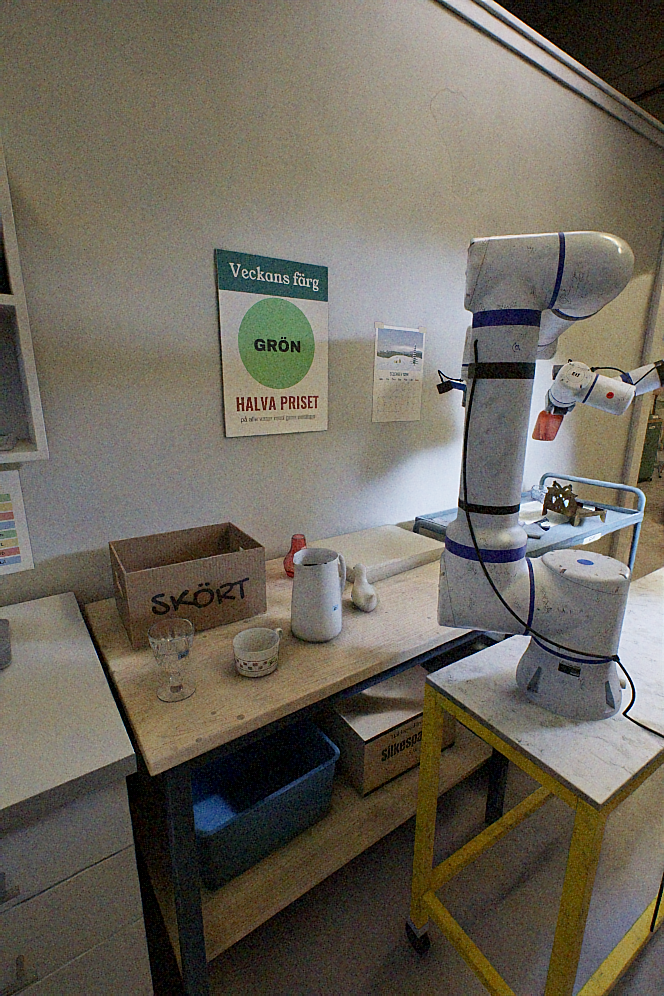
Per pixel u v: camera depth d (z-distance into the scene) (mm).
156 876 1146
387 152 1484
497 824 1342
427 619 1166
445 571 935
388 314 1621
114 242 1111
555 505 1848
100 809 720
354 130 1403
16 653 943
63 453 1142
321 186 1380
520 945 1231
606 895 1352
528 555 1458
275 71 1238
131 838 761
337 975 1167
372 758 1345
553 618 883
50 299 1063
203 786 1341
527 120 1808
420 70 1490
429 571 1455
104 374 1157
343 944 1231
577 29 2854
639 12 2719
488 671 1045
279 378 1425
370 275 1544
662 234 2589
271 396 1422
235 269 1279
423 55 1485
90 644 976
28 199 1004
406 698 1485
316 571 1019
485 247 783
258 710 844
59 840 693
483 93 1656
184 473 1325
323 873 1155
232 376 1338
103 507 1221
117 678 931
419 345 1730
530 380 833
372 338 1603
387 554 1468
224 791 1378
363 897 1343
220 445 1370
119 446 1212
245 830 1116
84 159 1044
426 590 1325
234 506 1437
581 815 751
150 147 1112
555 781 786
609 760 803
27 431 1085
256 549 1134
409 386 1744
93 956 767
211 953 994
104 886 752
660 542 4279
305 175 1345
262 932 1257
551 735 859
